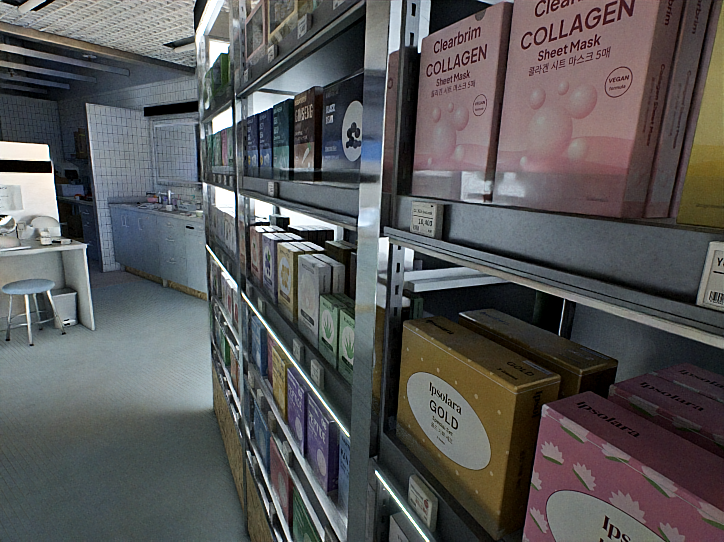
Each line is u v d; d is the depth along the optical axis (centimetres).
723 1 24.1
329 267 81.9
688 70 28.4
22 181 348.0
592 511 31.8
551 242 31.9
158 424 234.0
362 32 74.3
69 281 376.6
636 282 26.5
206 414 245.2
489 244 37.8
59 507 175.2
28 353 313.7
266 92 136.7
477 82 39.4
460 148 42.2
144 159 571.4
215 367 225.0
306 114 80.9
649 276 25.7
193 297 463.4
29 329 325.1
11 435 219.8
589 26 29.8
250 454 153.2
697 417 34.2
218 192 220.2
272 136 106.3
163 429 229.7
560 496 34.3
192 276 449.9
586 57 30.1
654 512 27.7
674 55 27.8
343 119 66.2
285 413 111.0
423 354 50.6
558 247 31.4
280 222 163.6
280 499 122.4
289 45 83.3
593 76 29.8
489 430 41.4
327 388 77.5
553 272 30.1
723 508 24.6
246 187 128.8
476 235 39.2
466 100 40.9
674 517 26.6
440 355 47.6
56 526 166.1
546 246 32.3
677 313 23.1
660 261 25.1
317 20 69.7
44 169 356.8
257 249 126.5
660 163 29.3
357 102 61.4
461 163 42.2
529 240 33.7
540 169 34.4
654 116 27.9
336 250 104.5
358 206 60.8
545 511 35.8
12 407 244.6
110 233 552.9
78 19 340.1
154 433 226.0
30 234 358.4
